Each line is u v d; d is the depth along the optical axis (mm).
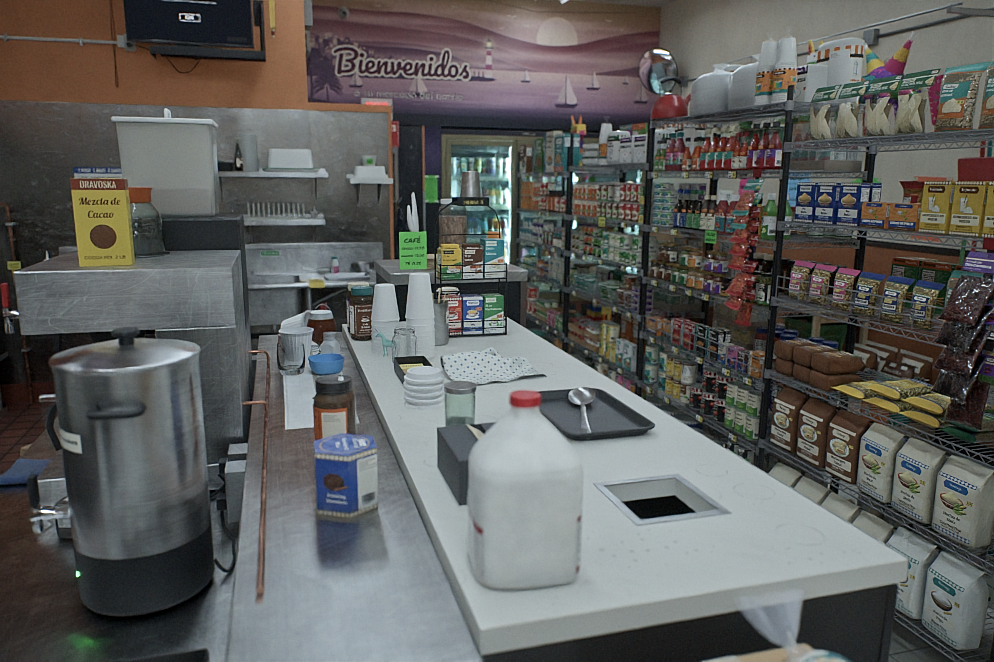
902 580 1095
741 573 1047
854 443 2784
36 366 5445
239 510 1564
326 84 7107
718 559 1085
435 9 7247
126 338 1251
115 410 1174
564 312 5669
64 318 1581
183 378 1241
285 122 5585
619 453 1504
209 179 5518
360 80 7185
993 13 3522
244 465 1581
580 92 7819
